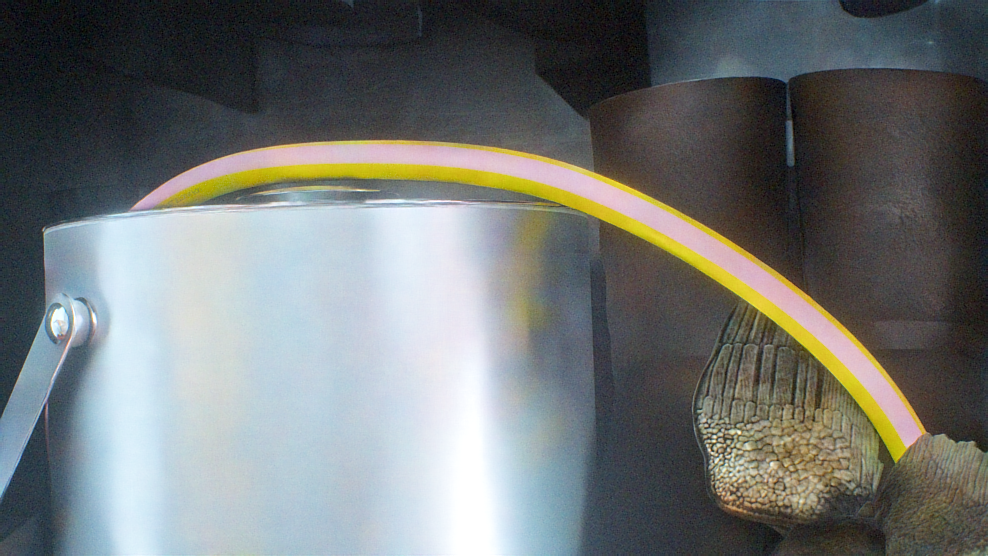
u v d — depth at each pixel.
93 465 0.546
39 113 0.981
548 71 1.017
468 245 0.537
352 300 0.522
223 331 0.523
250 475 0.520
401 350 0.525
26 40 0.800
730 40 1.007
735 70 1.006
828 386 0.574
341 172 0.602
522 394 0.547
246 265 0.522
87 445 0.548
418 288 0.528
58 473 0.567
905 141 0.840
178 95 1.085
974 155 0.853
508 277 0.546
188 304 0.526
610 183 0.560
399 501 0.523
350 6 0.928
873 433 0.564
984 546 0.495
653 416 0.848
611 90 1.019
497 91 1.038
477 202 0.539
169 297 0.528
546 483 0.554
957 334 0.845
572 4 0.920
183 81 0.969
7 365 0.935
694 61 1.011
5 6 0.780
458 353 0.533
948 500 0.521
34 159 0.973
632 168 0.875
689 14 1.013
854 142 0.849
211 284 0.524
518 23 0.900
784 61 0.999
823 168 0.864
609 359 1.018
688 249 0.552
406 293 0.527
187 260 0.526
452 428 0.531
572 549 0.565
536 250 0.556
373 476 0.521
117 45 0.881
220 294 0.523
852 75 0.848
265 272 0.521
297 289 0.521
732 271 0.551
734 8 1.007
